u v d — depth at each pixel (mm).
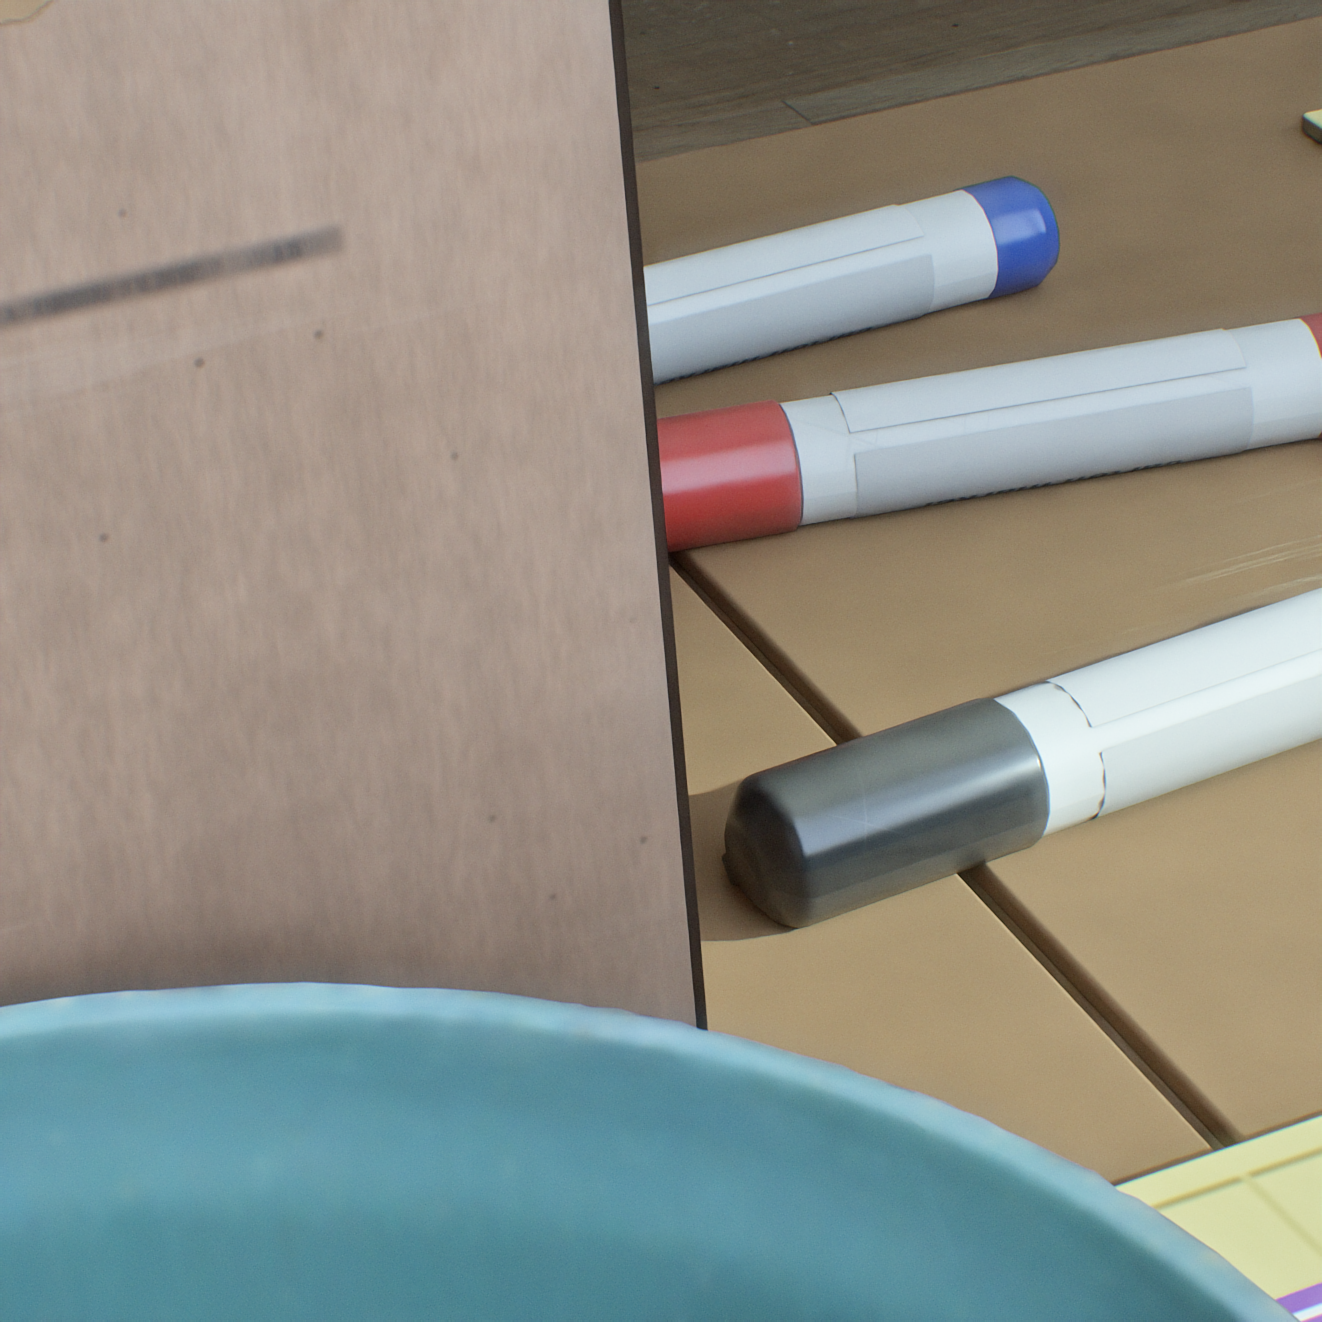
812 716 520
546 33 262
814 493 549
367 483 271
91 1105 268
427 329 268
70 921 276
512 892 291
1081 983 452
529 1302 270
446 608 278
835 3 2991
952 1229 249
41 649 266
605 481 279
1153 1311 237
